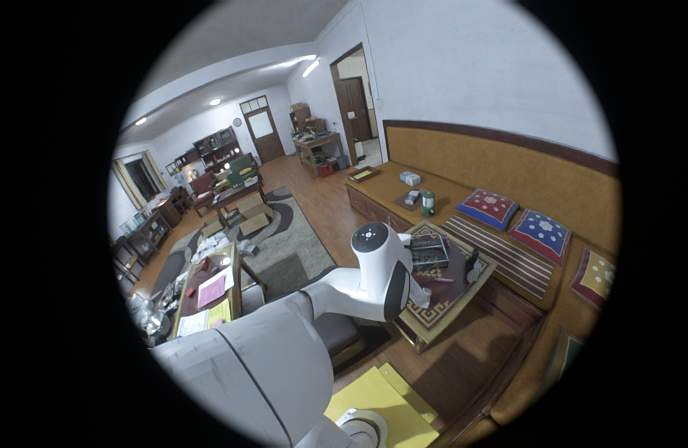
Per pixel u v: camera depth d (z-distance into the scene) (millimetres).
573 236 775
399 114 1939
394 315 258
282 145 6290
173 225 3290
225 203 2393
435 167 1746
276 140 6168
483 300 950
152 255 2365
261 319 110
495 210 1034
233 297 781
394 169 2129
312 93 3779
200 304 718
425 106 1580
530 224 850
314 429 165
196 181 3384
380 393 425
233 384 51
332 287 297
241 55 1928
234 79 2852
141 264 2005
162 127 3008
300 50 2397
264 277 1610
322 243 1921
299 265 1691
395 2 1064
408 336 895
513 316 761
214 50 1409
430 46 1146
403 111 1862
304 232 2136
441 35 1006
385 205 1572
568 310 469
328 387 91
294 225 2305
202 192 3552
